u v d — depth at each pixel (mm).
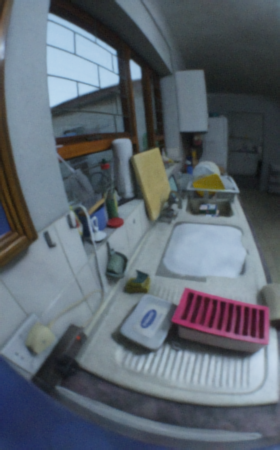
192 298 448
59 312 335
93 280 468
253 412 174
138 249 786
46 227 312
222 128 2570
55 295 327
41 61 216
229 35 919
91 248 499
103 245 513
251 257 653
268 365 262
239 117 5036
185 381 290
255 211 2984
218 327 362
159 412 233
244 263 653
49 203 319
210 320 383
